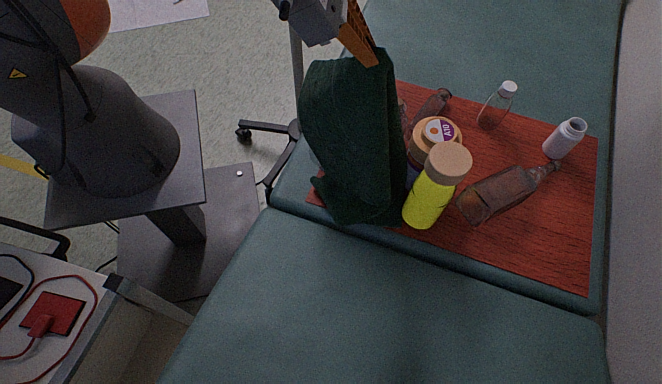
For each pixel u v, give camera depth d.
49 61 0.565
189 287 1.238
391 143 0.607
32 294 0.508
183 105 0.957
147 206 0.832
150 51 1.704
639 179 0.746
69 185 0.847
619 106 0.911
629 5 1.069
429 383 0.545
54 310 0.495
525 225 0.708
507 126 0.808
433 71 0.874
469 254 0.679
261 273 0.620
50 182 0.849
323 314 0.589
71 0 0.548
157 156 0.830
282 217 0.694
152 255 1.281
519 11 0.978
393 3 0.972
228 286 0.600
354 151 0.598
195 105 0.958
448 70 0.877
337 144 0.606
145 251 1.286
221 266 1.272
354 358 0.554
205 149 1.487
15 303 0.503
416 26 0.938
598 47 0.929
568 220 0.716
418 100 0.831
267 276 0.618
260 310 0.582
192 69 1.666
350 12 0.400
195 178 0.867
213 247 1.300
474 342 0.590
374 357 0.558
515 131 0.803
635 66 0.911
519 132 0.802
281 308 0.588
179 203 0.838
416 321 0.600
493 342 0.593
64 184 0.841
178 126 0.928
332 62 0.517
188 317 0.706
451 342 0.586
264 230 0.672
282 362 0.540
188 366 0.523
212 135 1.518
